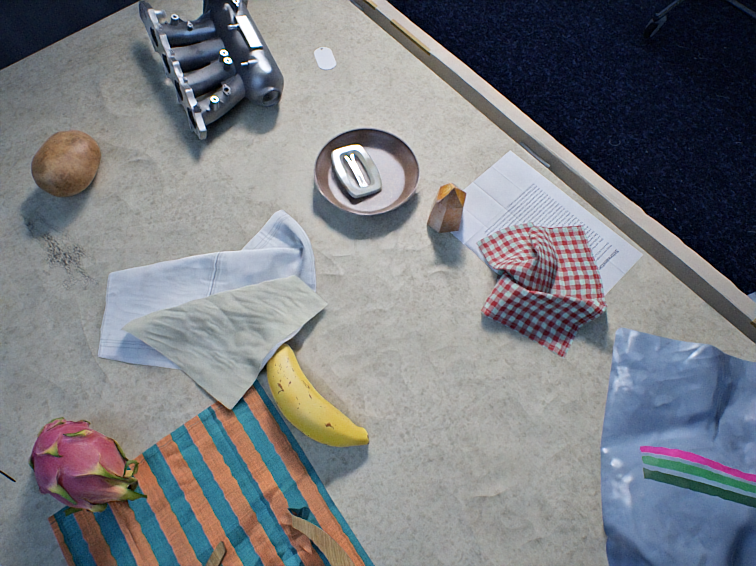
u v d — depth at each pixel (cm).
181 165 74.3
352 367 63.1
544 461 59.2
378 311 66.1
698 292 72.4
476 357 64.0
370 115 78.7
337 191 72.7
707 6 211.4
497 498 57.5
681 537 52.8
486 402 61.8
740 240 167.4
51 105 78.2
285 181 73.6
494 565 54.8
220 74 75.6
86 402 60.6
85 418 59.8
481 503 57.3
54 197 71.7
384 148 75.6
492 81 192.3
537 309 64.7
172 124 77.2
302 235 67.3
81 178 68.1
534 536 56.1
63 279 66.8
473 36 201.4
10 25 161.8
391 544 55.4
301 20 86.5
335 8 87.9
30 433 59.0
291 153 75.6
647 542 52.4
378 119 78.5
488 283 68.0
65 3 168.6
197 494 56.8
